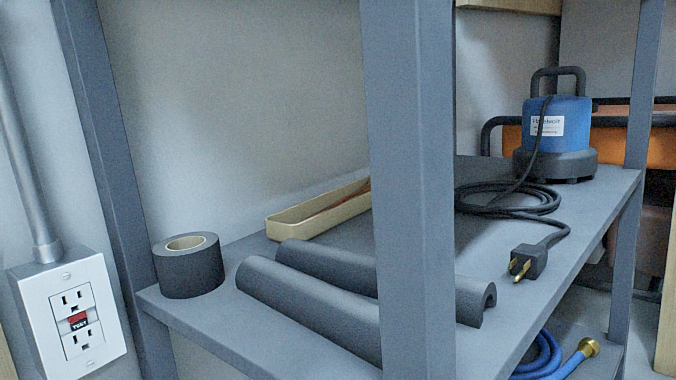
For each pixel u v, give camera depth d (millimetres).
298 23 650
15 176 397
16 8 396
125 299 482
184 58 521
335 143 744
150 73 493
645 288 1222
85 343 426
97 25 409
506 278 427
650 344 996
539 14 1398
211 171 566
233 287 457
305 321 370
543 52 1506
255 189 625
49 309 399
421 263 200
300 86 668
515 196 671
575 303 1177
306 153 694
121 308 499
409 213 197
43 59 416
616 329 849
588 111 695
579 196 646
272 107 631
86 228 461
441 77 190
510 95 1324
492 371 303
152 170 507
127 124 480
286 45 637
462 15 1034
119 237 447
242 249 556
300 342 354
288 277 404
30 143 415
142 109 490
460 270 451
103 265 430
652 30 698
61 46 413
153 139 504
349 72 750
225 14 556
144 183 502
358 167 800
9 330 421
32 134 416
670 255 841
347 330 334
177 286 438
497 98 1252
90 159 441
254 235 602
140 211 459
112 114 427
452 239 217
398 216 202
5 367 407
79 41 399
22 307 402
